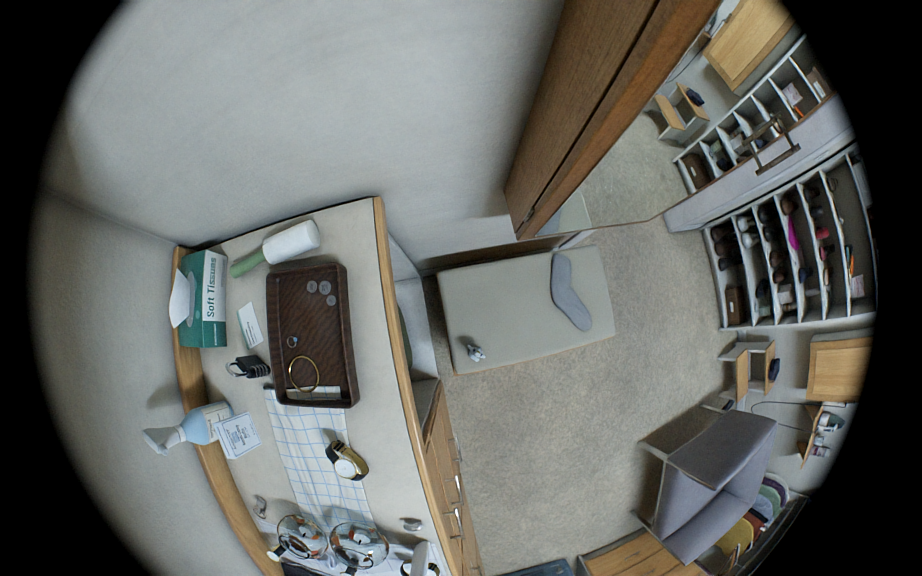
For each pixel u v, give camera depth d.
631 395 1.192
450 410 1.217
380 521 0.343
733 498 0.454
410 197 0.520
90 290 0.133
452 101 0.280
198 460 0.290
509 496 1.109
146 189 0.204
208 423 0.300
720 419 0.831
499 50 0.206
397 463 0.370
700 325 1.241
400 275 1.110
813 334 0.429
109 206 0.164
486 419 1.204
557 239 1.108
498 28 0.177
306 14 0.122
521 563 0.978
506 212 0.696
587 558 0.905
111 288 0.190
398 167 0.406
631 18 0.087
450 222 0.703
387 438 0.379
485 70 0.235
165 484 0.165
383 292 0.424
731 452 0.539
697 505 0.576
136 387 0.206
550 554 0.984
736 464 0.449
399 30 0.168
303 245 0.400
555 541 1.011
